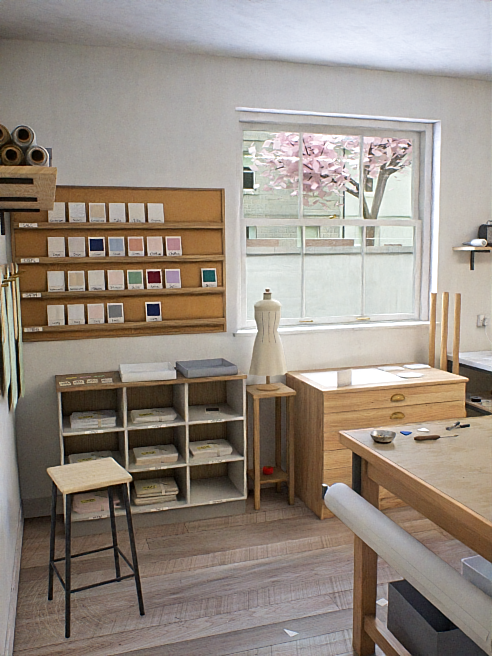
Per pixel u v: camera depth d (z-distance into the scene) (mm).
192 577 3082
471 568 2478
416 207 4544
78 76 3587
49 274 3649
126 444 3529
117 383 3481
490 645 1423
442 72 4202
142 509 3611
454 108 4353
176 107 3776
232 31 3387
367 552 2412
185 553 3328
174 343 3944
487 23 3276
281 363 3864
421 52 3769
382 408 3742
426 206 4489
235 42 3569
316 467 3764
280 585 3001
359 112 4140
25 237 3592
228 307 4023
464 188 4452
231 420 3704
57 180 3619
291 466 3914
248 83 3892
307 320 4337
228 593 2933
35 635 2612
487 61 3951
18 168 1801
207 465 4087
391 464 2066
